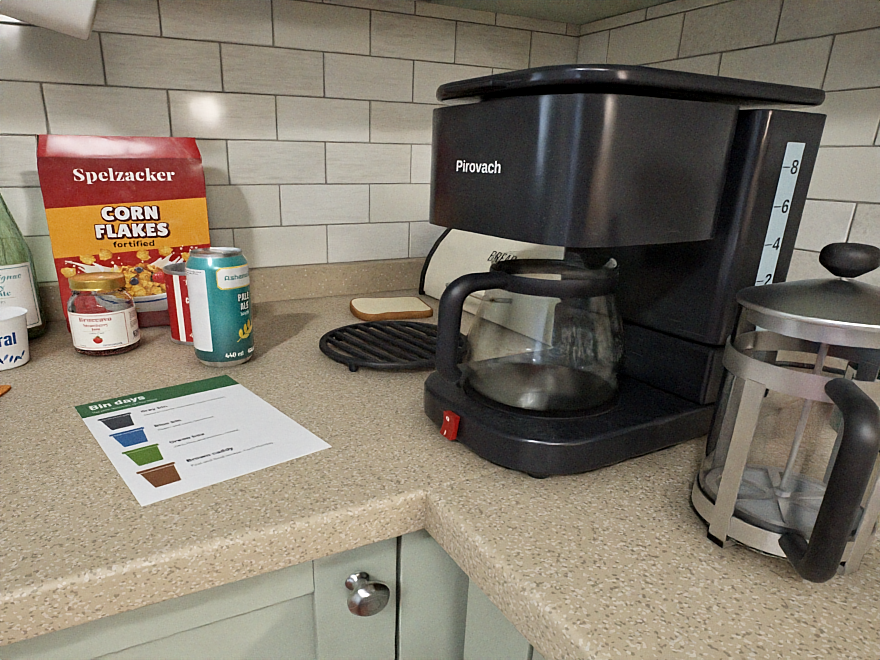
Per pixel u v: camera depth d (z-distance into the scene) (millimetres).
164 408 552
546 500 414
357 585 464
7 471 437
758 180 428
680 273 487
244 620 449
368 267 1031
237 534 370
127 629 398
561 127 354
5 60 736
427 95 999
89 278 680
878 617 310
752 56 815
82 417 529
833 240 758
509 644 430
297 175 947
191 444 484
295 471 447
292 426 521
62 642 380
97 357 689
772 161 428
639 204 378
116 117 810
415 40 960
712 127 387
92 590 335
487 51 1021
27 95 757
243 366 669
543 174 369
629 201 373
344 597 476
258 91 880
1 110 750
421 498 424
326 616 474
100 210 743
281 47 876
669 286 498
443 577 520
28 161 781
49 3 583
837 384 294
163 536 366
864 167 716
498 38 1023
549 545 365
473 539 374
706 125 384
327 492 420
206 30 824
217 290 627
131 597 347
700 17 874
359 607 444
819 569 281
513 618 343
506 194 398
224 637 446
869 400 268
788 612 313
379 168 1004
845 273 321
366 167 993
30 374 631
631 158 362
